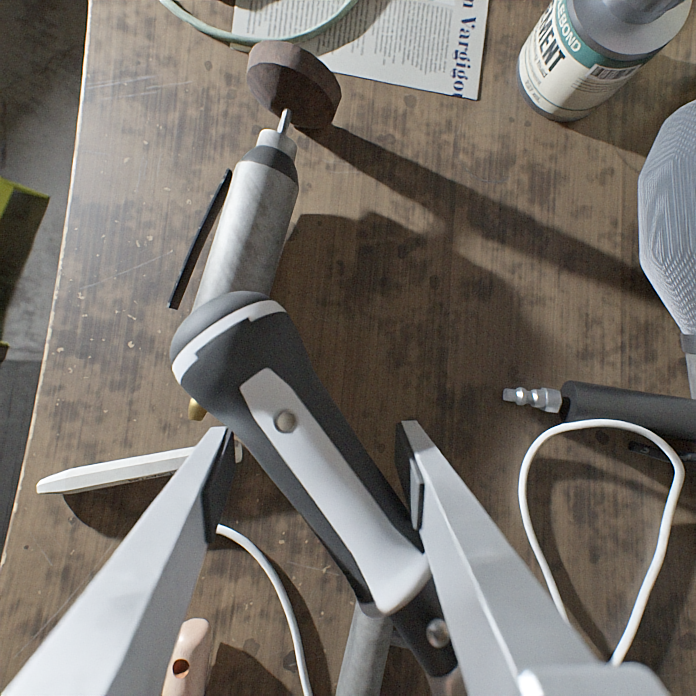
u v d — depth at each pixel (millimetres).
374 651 236
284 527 260
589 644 275
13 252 1086
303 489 115
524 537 277
